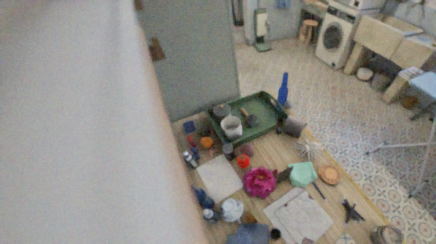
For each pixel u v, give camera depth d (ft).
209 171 2.409
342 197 2.216
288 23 10.555
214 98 3.233
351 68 8.497
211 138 2.748
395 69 7.859
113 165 0.173
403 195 5.117
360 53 7.810
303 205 2.141
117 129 0.206
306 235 1.943
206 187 2.276
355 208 2.134
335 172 2.377
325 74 8.865
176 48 2.228
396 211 4.835
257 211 2.108
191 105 3.092
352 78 8.730
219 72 2.852
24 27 0.247
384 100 7.660
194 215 0.602
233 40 2.543
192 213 0.599
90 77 0.231
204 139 2.525
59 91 0.179
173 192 0.254
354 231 1.978
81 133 0.169
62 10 0.314
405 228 4.559
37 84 0.169
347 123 6.835
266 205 2.151
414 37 5.784
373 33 6.612
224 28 2.331
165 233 0.187
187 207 0.600
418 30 6.065
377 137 6.445
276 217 2.053
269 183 2.201
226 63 2.784
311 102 7.528
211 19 2.159
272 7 9.278
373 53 8.470
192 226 0.562
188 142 2.698
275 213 2.081
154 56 1.604
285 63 9.419
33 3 0.635
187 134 2.756
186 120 2.972
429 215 4.753
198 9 1.997
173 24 1.992
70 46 0.243
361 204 2.163
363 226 2.009
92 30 0.319
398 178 5.453
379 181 5.388
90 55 0.263
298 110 7.214
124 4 0.661
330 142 6.265
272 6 9.232
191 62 2.484
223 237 1.935
